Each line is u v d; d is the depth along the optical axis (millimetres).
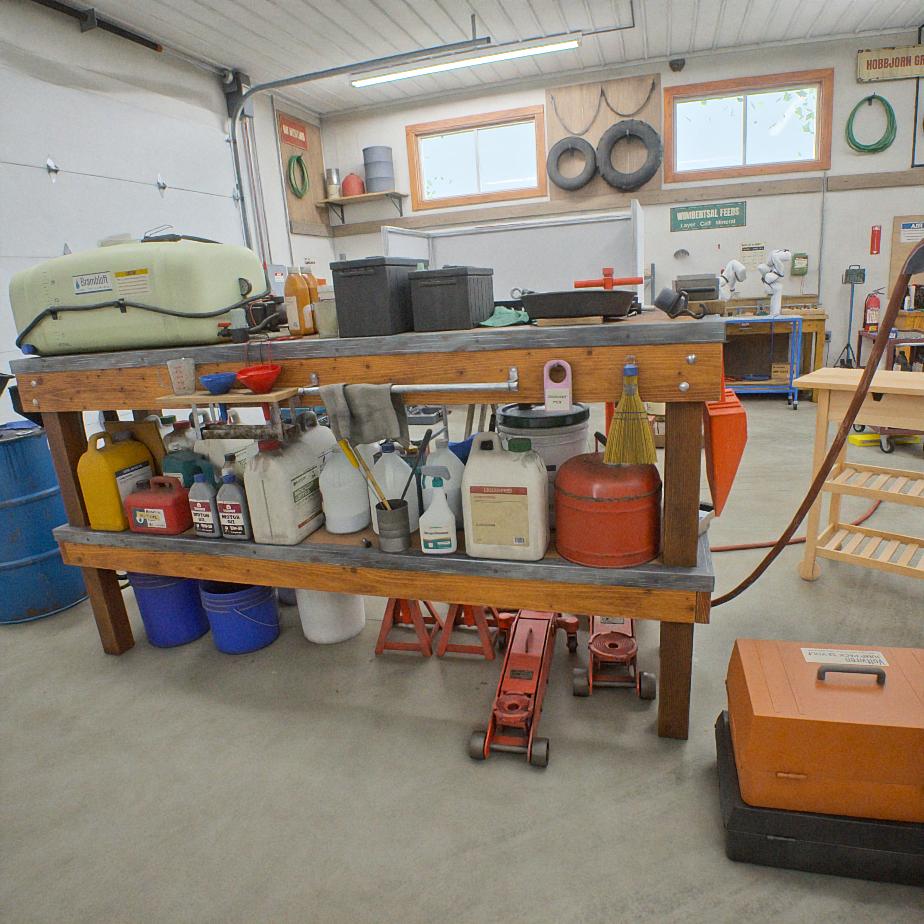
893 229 6092
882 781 1244
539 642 2118
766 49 5985
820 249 6352
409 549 1910
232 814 1652
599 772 1720
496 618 2482
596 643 2106
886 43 5662
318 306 2054
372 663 2329
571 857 1459
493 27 5334
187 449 2409
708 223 6614
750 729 1305
